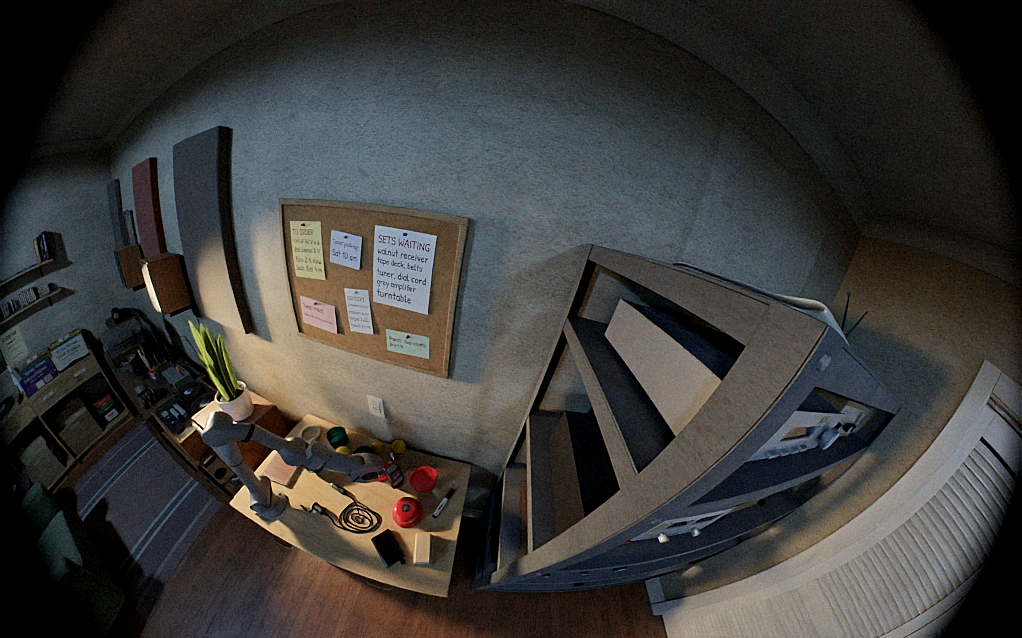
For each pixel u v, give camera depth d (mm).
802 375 65
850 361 64
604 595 858
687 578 699
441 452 875
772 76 183
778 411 76
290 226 442
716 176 372
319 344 639
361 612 559
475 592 822
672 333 266
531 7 228
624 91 313
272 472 518
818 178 298
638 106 325
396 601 672
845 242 358
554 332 585
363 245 477
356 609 562
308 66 255
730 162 349
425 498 687
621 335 367
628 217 443
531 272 514
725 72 237
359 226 455
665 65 267
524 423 677
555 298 542
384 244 474
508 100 341
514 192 433
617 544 177
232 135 297
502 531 585
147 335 470
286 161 370
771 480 157
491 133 375
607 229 459
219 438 260
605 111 340
